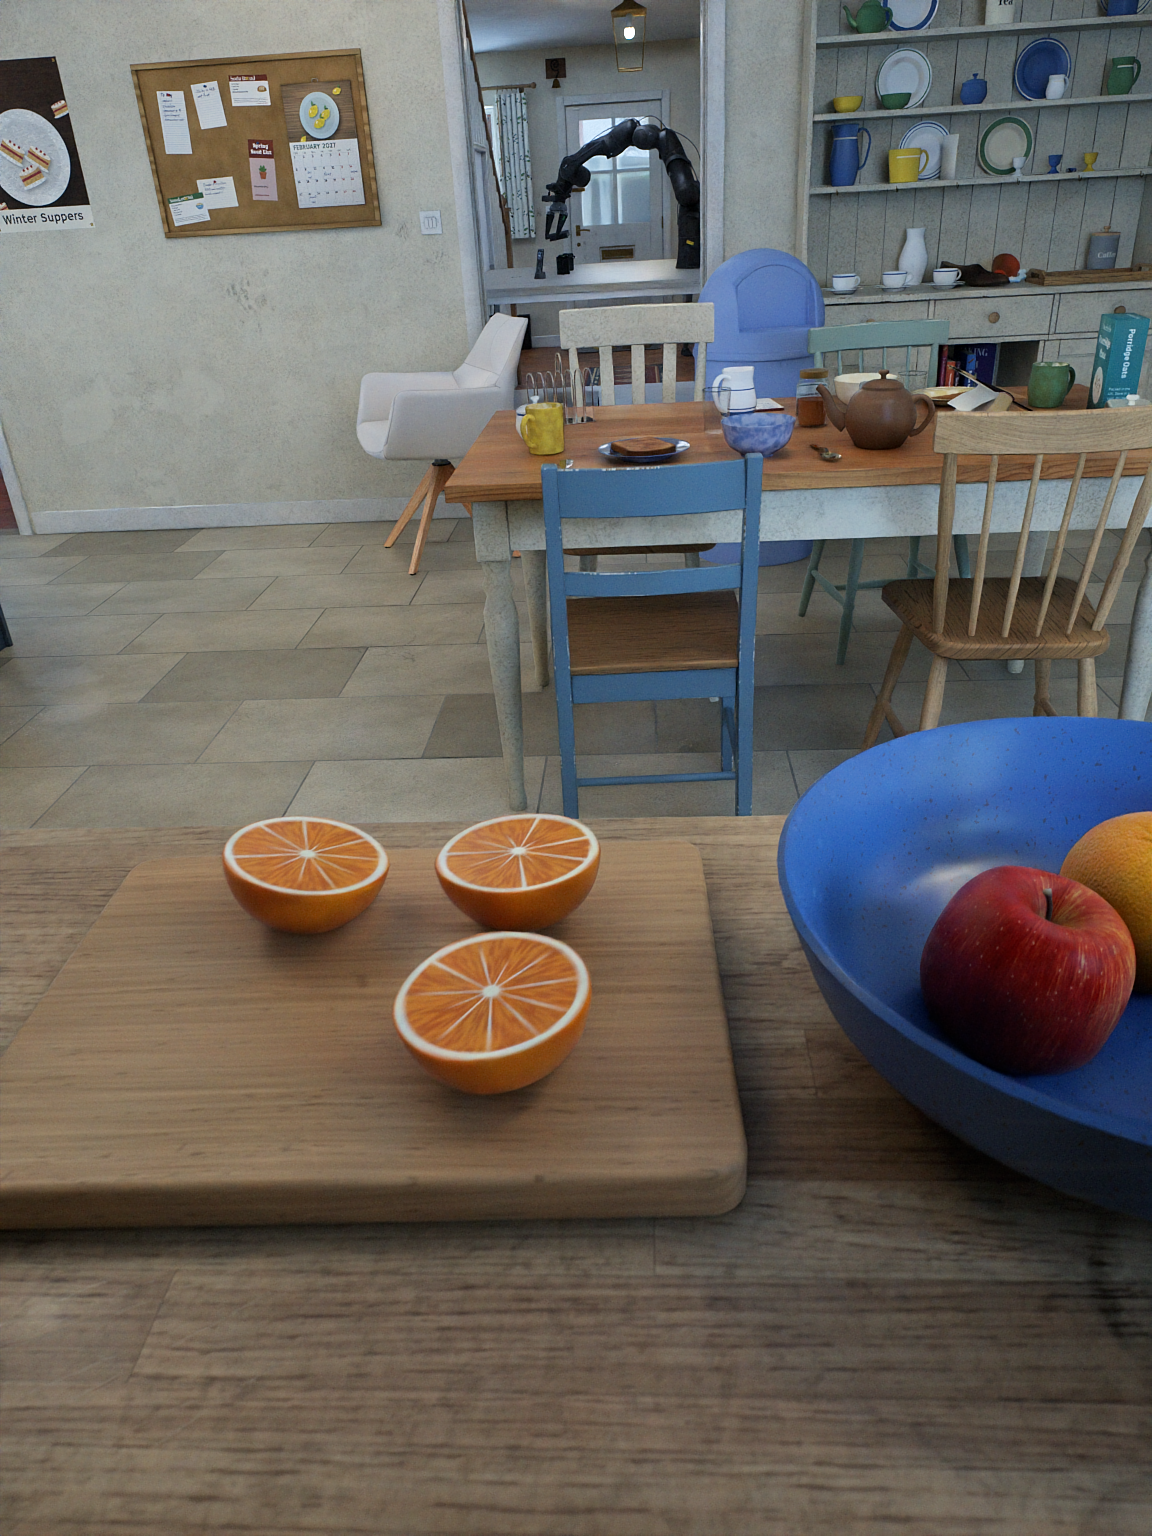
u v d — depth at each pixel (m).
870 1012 0.344
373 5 3.979
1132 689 2.237
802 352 3.656
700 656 2.052
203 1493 0.303
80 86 4.153
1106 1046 0.427
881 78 3.964
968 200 4.154
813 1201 0.380
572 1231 0.374
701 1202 0.371
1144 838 0.431
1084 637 2.028
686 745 2.711
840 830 0.480
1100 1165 0.308
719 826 0.609
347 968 0.476
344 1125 0.394
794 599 3.642
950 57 3.943
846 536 2.112
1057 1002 0.383
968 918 0.404
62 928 0.554
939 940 0.415
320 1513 0.297
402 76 4.079
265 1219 0.380
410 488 4.816
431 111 4.128
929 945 0.423
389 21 4.000
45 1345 0.346
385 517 4.867
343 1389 0.328
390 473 4.789
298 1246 0.374
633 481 1.815
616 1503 0.295
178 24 4.040
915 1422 0.310
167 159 4.243
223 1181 0.374
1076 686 2.901
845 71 3.981
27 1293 0.363
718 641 2.115
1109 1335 0.330
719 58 3.982
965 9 3.873
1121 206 4.135
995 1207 0.373
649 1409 0.317
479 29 8.281
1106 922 0.402
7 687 3.311
